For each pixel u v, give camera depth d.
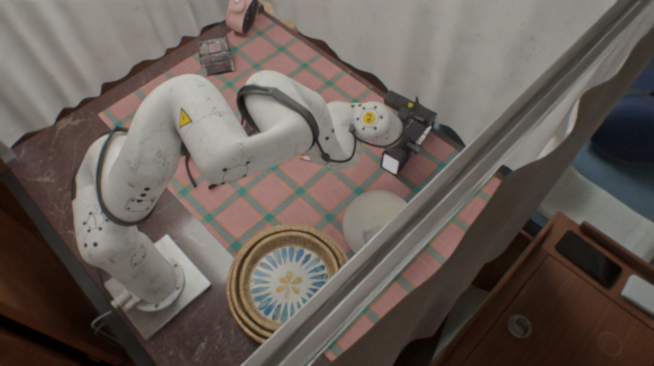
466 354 1.041
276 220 1.123
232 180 0.664
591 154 1.466
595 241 1.182
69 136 1.275
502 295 1.112
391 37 1.202
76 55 1.239
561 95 0.448
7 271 1.285
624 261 1.152
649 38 0.508
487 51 1.000
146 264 0.871
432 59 1.166
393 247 0.372
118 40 1.327
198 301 1.020
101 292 1.038
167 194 1.169
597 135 1.406
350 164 0.931
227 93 1.348
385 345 0.489
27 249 1.699
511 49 0.935
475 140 0.420
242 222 1.121
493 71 1.008
